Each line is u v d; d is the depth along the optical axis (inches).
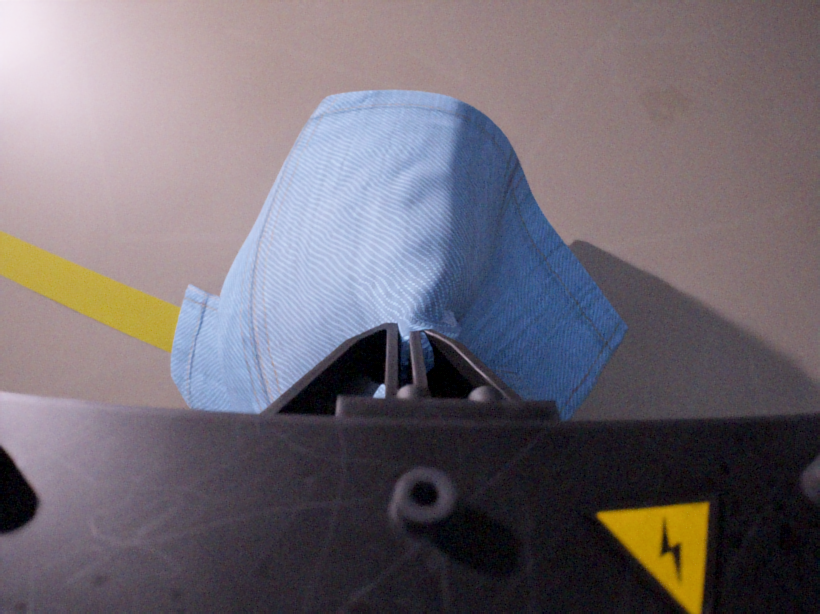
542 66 10.77
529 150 10.23
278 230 6.80
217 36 10.86
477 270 5.63
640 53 10.96
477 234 5.93
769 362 9.22
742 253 9.78
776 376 9.15
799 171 10.32
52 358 8.99
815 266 9.75
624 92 10.66
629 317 9.40
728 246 9.81
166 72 10.61
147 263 9.50
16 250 9.51
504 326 9.16
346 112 7.93
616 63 10.86
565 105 10.53
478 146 7.50
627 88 10.69
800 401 9.03
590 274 9.60
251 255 7.11
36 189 9.87
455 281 4.87
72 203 9.79
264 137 10.20
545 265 9.51
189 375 8.39
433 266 4.80
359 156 6.83
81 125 10.26
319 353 5.55
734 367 9.19
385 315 4.53
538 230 9.59
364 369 4.15
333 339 5.32
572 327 9.23
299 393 3.39
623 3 11.35
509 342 9.12
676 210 9.98
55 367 8.95
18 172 9.97
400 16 11.04
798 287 9.62
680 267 9.67
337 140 7.39
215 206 9.81
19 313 9.19
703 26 11.28
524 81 10.65
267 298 6.36
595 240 9.77
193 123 10.27
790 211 10.06
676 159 10.28
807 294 9.59
